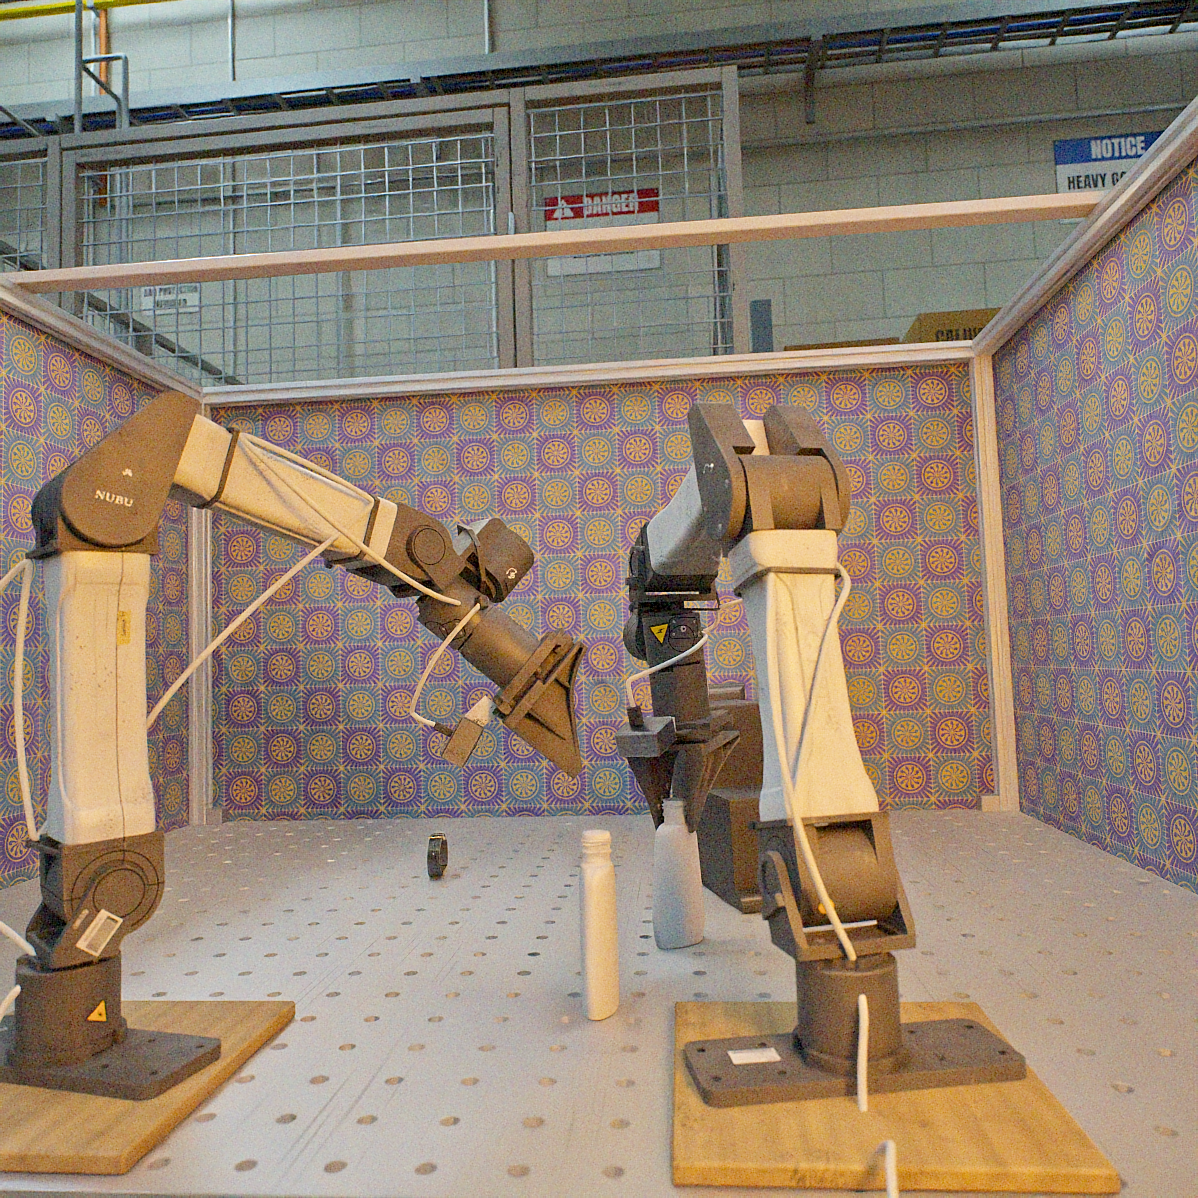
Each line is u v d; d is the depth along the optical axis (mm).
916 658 1542
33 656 1243
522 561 874
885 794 1533
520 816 1587
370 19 4115
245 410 1681
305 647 1642
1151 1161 476
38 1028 585
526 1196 463
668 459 1602
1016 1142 476
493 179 4002
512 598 1612
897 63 3831
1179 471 974
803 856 562
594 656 1593
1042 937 845
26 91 4290
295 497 727
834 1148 476
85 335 1333
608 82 1777
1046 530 1332
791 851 569
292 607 1649
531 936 899
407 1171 490
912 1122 499
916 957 802
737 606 1575
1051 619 1327
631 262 3906
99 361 1410
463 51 4054
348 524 740
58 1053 582
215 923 981
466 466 1635
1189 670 969
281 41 4158
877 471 1567
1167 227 979
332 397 1655
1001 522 1514
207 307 4118
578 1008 710
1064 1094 550
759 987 742
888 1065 536
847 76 3852
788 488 634
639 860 1218
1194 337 936
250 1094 584
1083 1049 612
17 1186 487
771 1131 495
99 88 4176
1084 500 1204
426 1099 570
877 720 1541
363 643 1632
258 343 4079
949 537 1549
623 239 1127
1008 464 1475
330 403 1666
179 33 4218
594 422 1619
